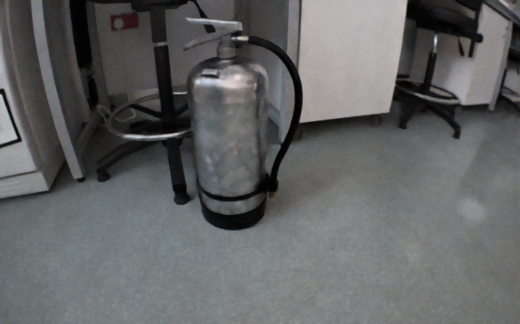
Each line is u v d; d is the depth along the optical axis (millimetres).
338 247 598
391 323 411
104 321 401
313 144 1068
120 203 720
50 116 792
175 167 745
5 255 478
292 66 481
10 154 598
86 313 407
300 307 462
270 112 1104
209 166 555
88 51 1180
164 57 778
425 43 1646
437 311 414
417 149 1049
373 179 849
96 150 1003
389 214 693
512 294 390
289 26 800
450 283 468
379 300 461
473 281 457
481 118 1517
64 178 815
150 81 1366
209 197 603
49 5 739
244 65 479
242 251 590
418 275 503
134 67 1294
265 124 559
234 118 492
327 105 1040
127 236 609
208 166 557
